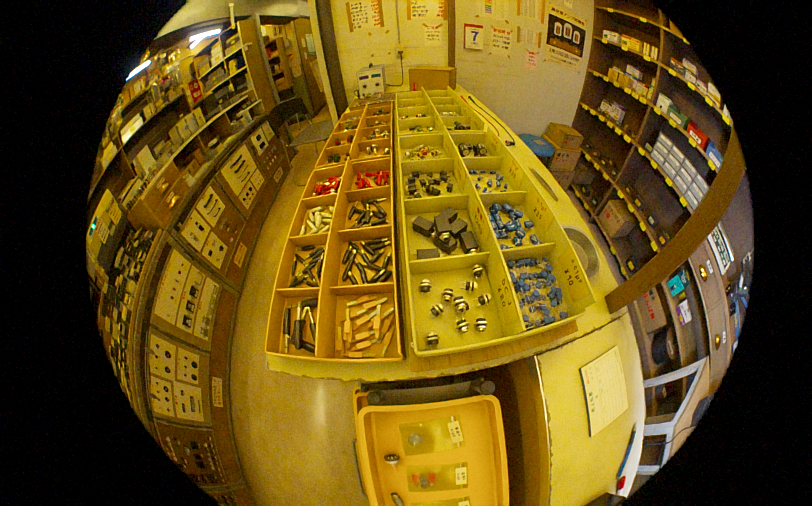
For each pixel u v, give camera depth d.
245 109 1.115
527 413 0.222
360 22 0.683
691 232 0.086
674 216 0.623
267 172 1.497
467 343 0.201
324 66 0.874
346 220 0.379
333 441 0.615
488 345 0.184
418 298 0.235
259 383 0.751
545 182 0.425
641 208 0.831
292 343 0.234
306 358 0.205
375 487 0.156
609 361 0.190
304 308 0.267
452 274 0.251
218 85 0.933
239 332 0.924
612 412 0.135
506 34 0.767
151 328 0.268
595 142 1.306
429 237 0.286
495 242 0.213
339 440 0.623
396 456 0.212
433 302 0.231
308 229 0.371
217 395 0.544
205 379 0.512
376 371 0.229
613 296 0.236
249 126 1.159
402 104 0.602
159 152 0.741
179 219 0.590
